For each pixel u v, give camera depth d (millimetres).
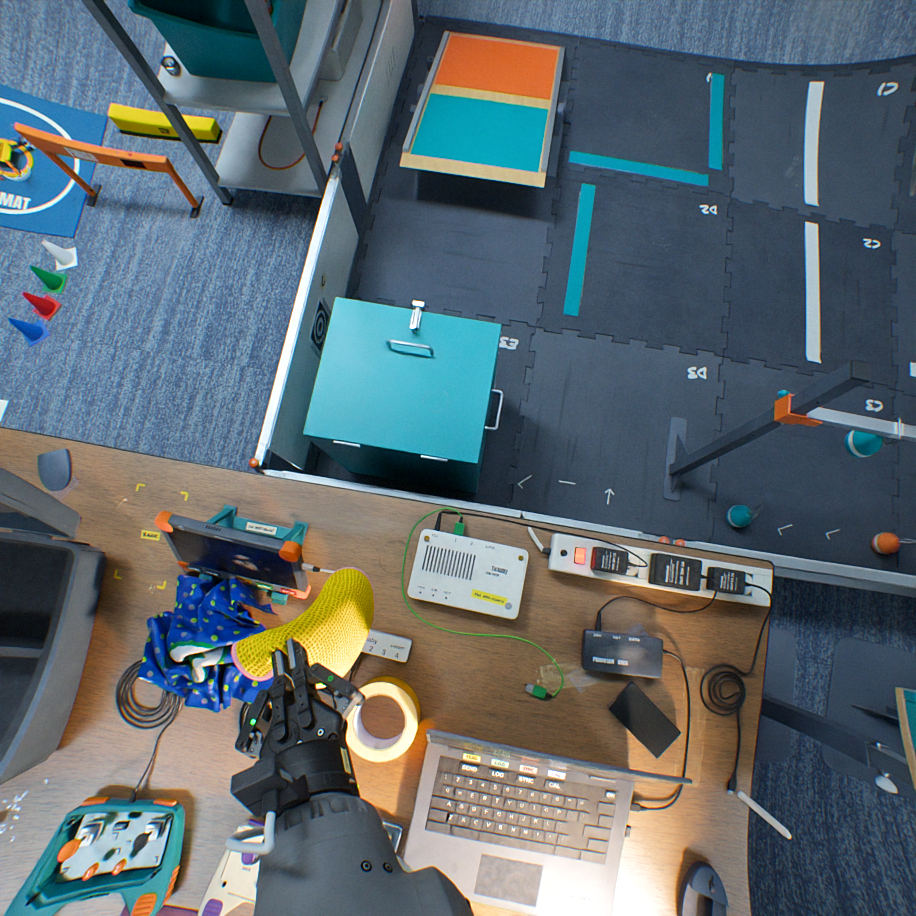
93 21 2044
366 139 1747
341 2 1549
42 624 860
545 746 851
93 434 1714
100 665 870
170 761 840
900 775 919
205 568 873
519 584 874
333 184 1564
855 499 1671
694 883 784
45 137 1654
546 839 805
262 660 572
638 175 1910
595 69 2014
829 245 1861
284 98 1370
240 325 1793
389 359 1272
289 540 860
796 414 1026
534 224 1865
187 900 802
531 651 881
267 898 368
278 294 1817
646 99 1985
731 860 814
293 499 931
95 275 1834
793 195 1903
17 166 1912
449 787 821
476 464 1232
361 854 384
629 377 1752
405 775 841
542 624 890
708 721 859
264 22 1166
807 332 1788
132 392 1744
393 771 842
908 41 2036
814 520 1657
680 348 1774
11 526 819
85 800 813
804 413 1021
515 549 886
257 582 870
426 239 1851
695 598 900
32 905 787
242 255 1847
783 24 2071
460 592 871
